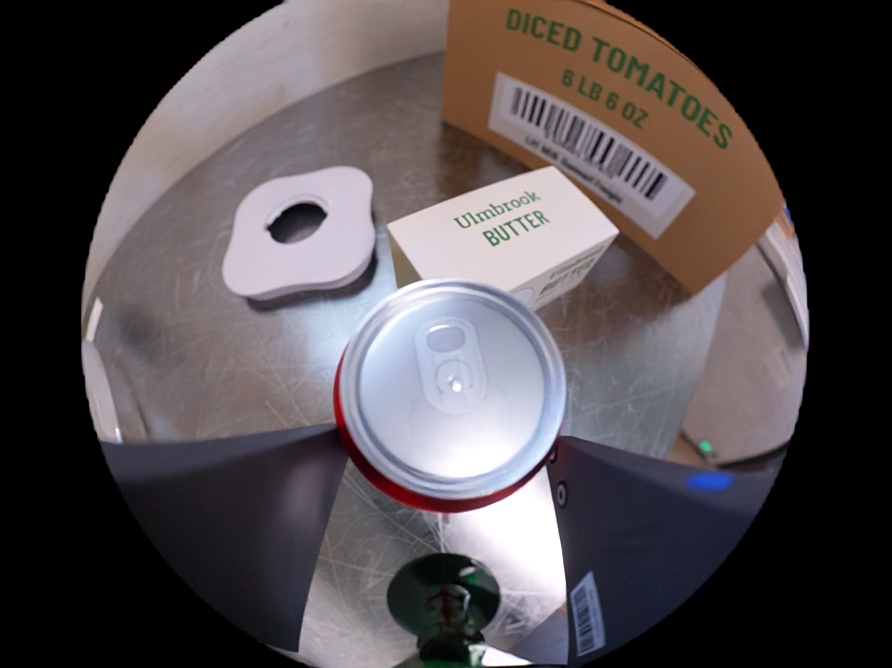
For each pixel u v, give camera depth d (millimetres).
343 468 85
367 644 120
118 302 200
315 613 127
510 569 149
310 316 206
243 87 263
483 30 188
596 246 166
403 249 152
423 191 259
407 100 330
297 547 52
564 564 60
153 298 204
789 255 340
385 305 77
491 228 160
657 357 208
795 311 334
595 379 199
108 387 129
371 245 209
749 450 692
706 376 745
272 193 224
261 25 183
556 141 240
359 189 229
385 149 283
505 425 70
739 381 636
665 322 221
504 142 282
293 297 211
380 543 152
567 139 230
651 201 213
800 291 314
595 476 55
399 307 80
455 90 267
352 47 333
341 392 67
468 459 67
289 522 51
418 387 73
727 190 148
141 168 209
